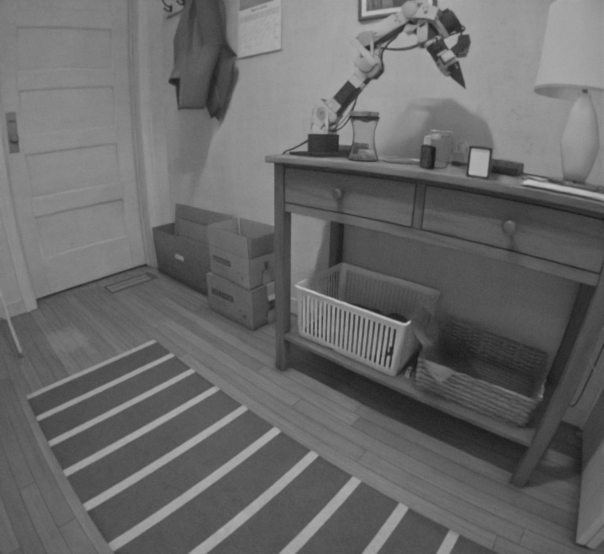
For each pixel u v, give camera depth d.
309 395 1.252
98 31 1.713
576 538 0.619
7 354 1.383
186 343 1.551
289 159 1.034
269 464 0.963
